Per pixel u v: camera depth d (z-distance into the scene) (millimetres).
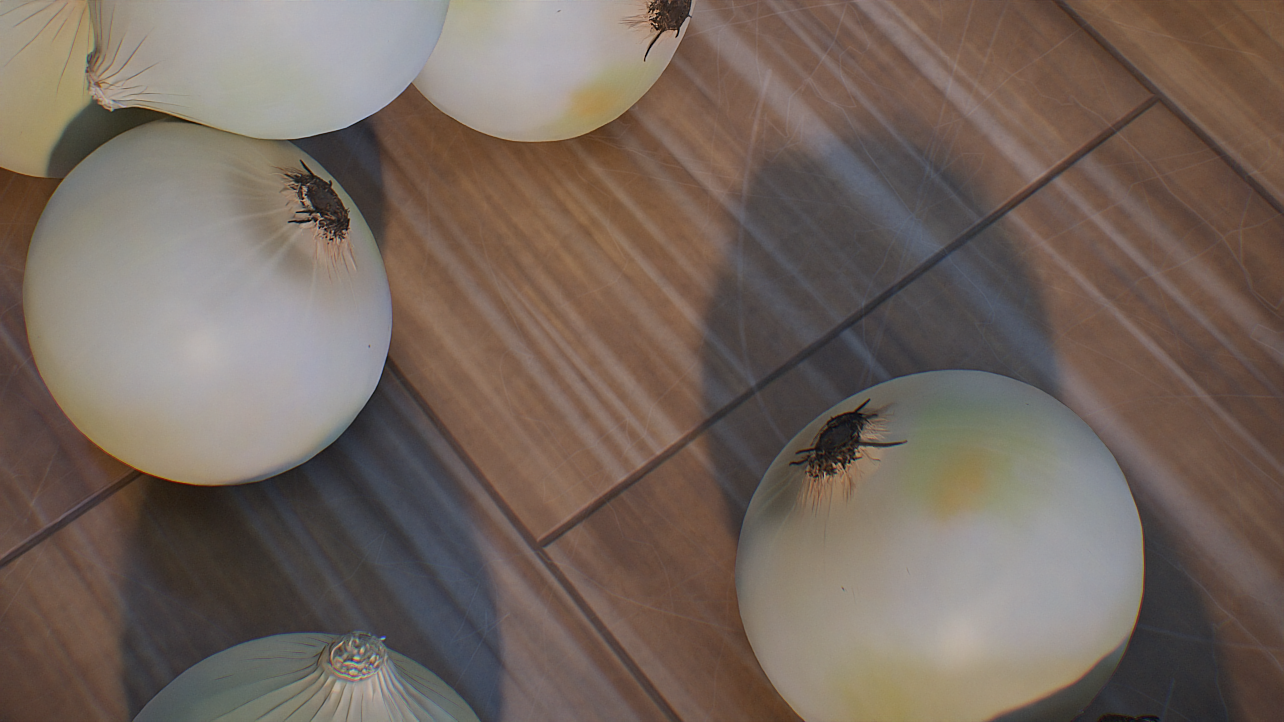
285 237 475
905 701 428
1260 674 485
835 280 540
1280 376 523
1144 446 515
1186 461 512
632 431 522
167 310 461
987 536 425
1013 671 425
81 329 466
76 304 467
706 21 581
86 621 502
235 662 430
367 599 502
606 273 544
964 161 557
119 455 483
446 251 548
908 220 548
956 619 422
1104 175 553
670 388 527
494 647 495
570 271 544
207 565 508
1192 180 551
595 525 510
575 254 547
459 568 505
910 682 426
